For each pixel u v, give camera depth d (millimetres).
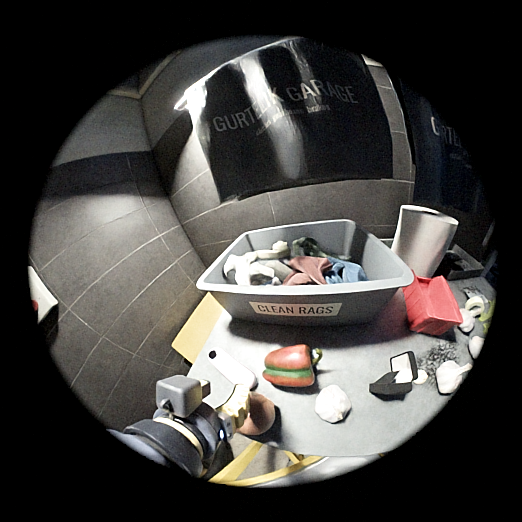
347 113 76
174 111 171
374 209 297
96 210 163
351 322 176
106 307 206
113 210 241
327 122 99
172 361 426
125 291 307
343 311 158
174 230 589
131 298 330
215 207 494
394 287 89
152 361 319
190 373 160
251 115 137
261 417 61
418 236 143
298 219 431
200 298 757
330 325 197
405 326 116
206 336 482
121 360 176
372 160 126
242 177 242
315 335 197
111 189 203
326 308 160
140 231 390
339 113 79
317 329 207
